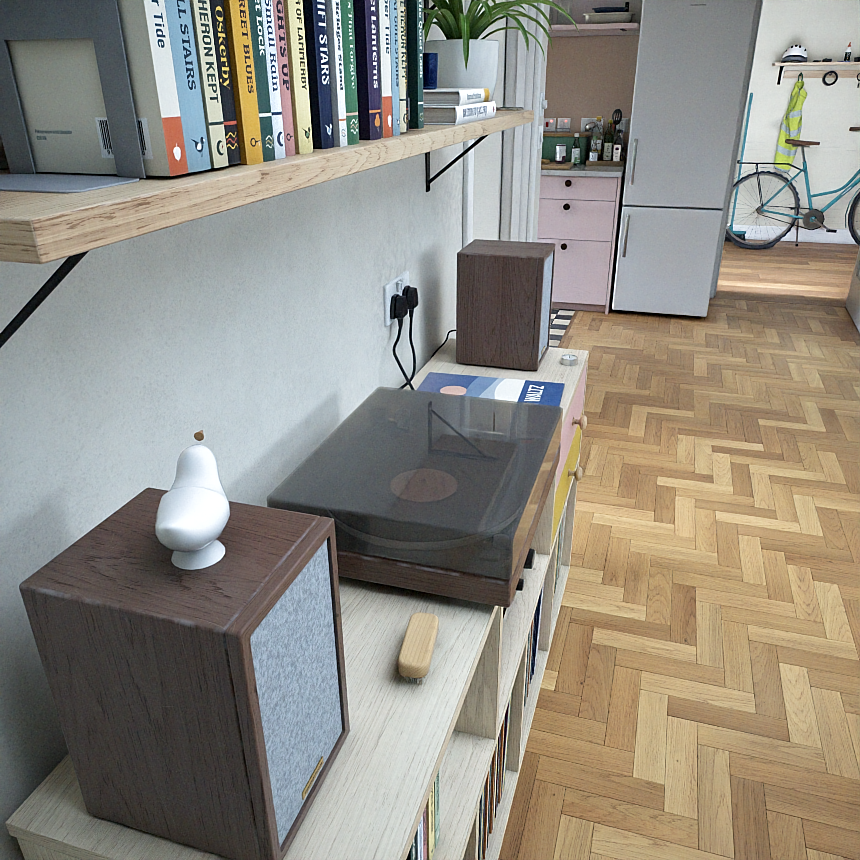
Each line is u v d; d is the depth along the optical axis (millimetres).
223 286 971
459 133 1147
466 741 1137
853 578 2332
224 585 581
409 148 944
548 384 1665
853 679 1943
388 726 797
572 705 1870
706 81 4210
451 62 1417
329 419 1349
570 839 1542
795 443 3190
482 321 1733
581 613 2191
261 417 1110
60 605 578
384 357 1584
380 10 863
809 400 3609
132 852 669
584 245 4796
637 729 1800
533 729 1803
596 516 2673
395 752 766
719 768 1697
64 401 731
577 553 2466
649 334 4550
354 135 833
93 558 616
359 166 803
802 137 6700
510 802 1454
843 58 6371
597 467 3008
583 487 2862
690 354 4219
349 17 785
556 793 1641
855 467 2991
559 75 4984
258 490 1129
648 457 3083
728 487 2853
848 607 2206
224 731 582
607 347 4338
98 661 594
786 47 6459
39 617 593
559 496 1630
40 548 725
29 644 727
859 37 6278
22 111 563
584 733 1790
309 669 667
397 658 890
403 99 961
